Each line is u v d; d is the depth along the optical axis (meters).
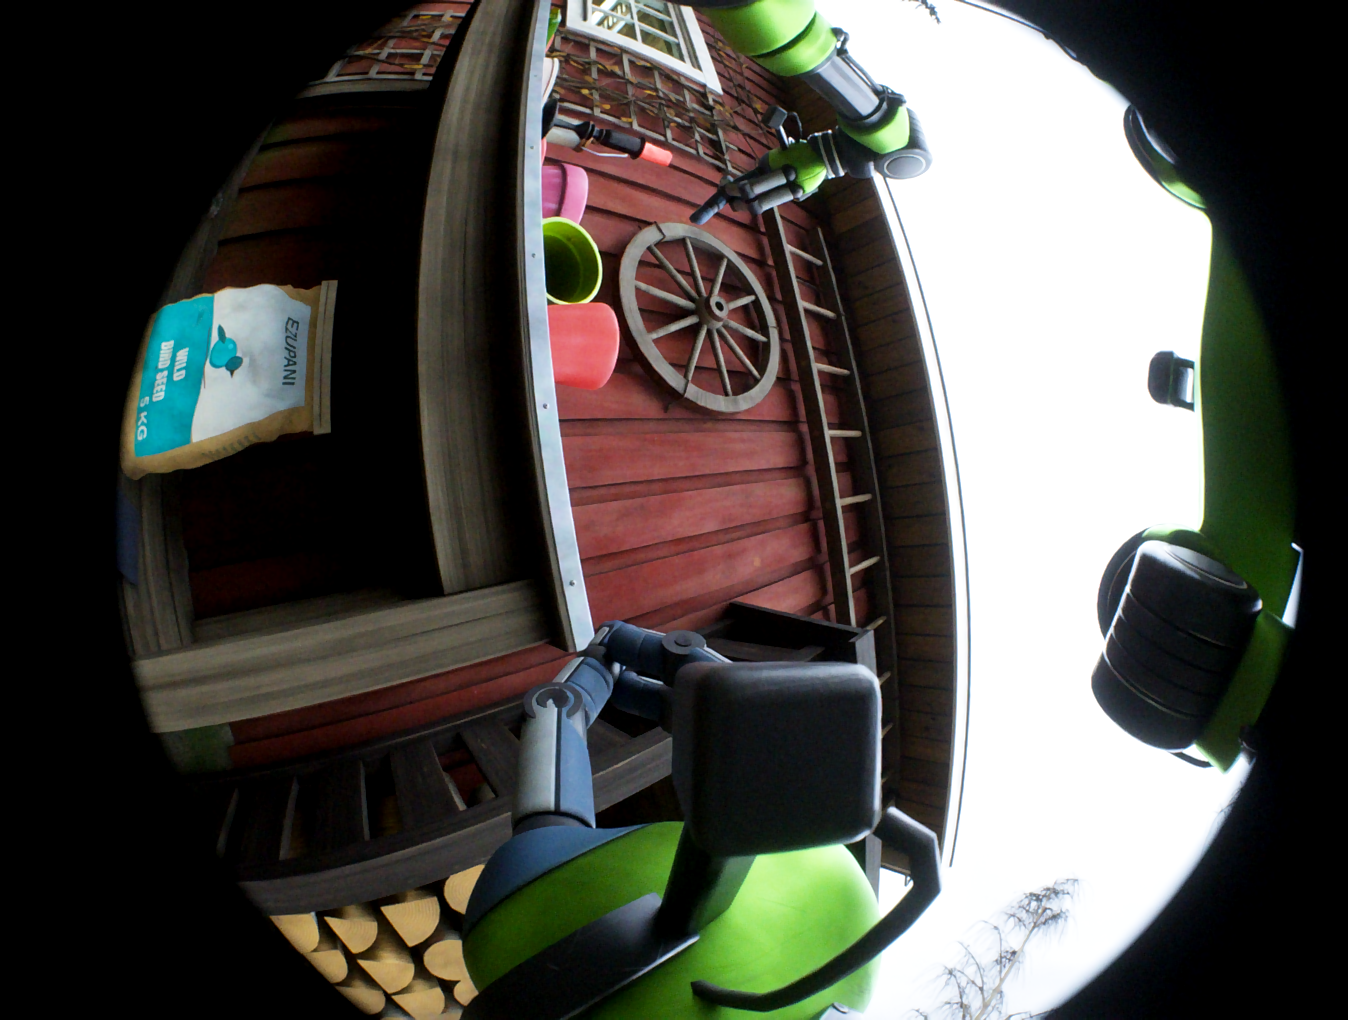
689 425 1.310
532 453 0.369
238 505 0.530
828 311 1.760
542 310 0.377
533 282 0.371
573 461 1.034
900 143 0.330
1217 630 0.138
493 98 0.359
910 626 2.012
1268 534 0.163
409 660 0.300
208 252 0.361
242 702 0.197
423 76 0.665
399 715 0.714
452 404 0.355
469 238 0.361
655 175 1.266
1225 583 0.143
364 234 0.694
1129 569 0.278
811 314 1.836
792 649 0.988
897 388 1.965
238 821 0.383
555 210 0.531
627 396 1.150
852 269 2.045
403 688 0.744
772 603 1.466
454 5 0.650
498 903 0.058
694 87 1.417
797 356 1.612
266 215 0.492
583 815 0.096
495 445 0.381
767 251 1.641
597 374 0.478
